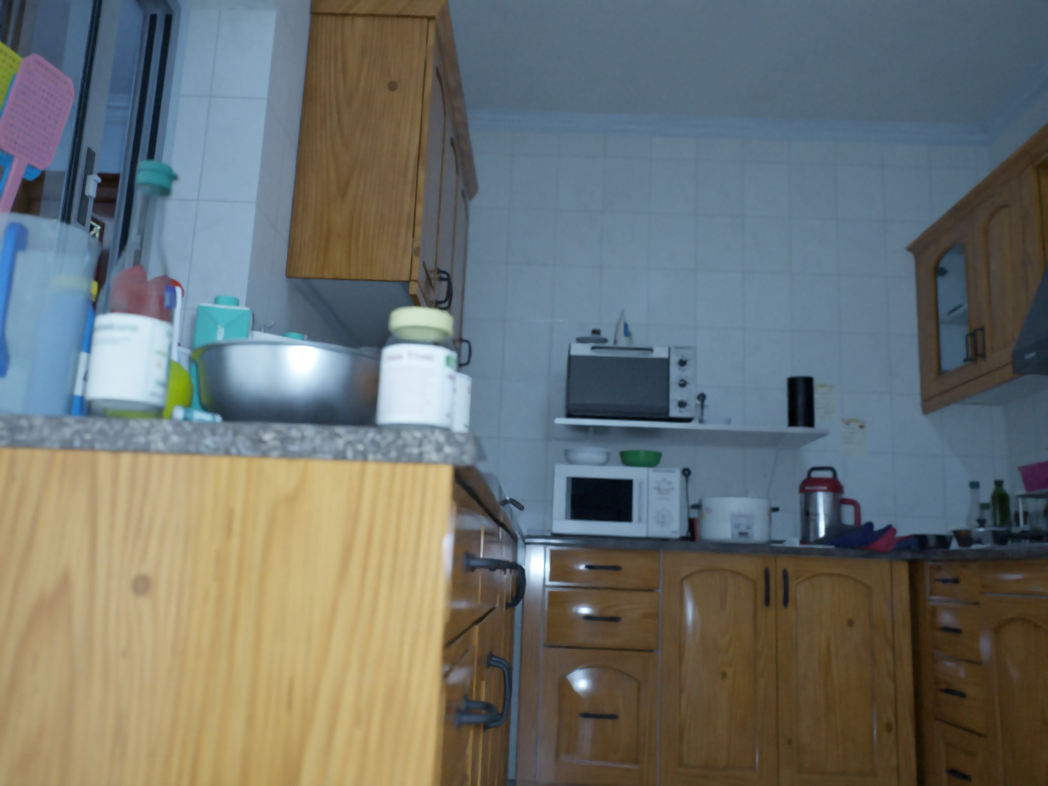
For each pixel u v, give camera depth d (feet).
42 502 2.539
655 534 10.422
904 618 9.979
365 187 7.449
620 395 11.040
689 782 9.684
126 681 2.441
